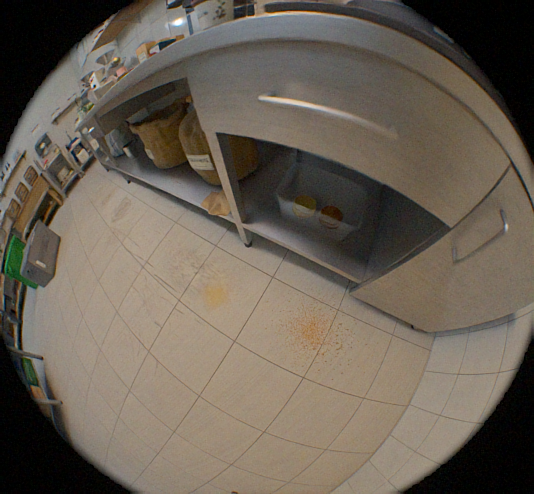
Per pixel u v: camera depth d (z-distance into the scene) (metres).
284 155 0.810
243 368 0.589
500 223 0.072
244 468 0.313
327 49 0.084
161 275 0.782
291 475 0.275
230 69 0.146
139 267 0.806
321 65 0.106
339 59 0.090
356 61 0.083
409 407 0.376
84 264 0.830
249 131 0.242
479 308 0.185
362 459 0.268
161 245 0.860
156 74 0.181
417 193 0.170
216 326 0.671
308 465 0.311
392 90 0.090
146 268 0.802
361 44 0.054
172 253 0.835
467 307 0.223
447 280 0.233
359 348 0.593
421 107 0.083
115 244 0.887
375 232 0.589
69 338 0.552
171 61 0.122
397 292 0.397
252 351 0.622
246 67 0.139
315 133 0.194
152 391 0.508
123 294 0.734
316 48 0.088
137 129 0.532
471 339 0.274
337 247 0.570
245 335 0.653
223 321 0.681
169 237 0.880
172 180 0.779
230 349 0.626
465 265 0.173
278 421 0.468
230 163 0.401
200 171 0.622
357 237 0.583
